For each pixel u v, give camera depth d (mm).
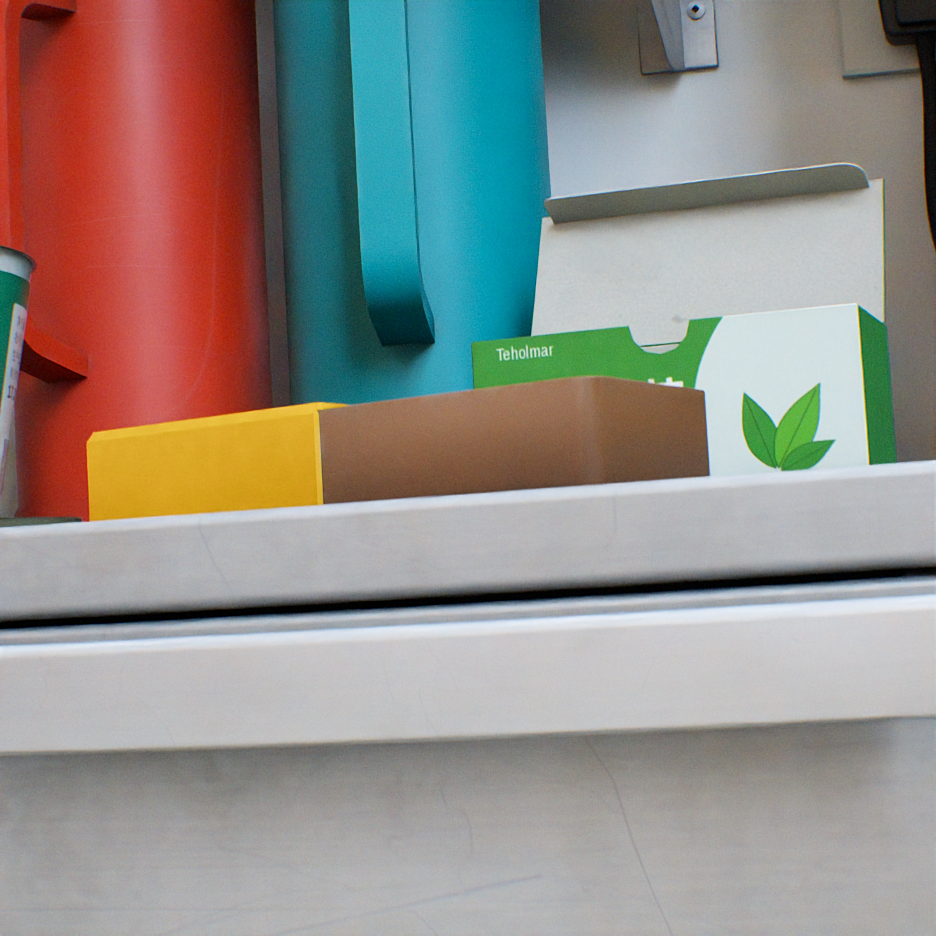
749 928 437
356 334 859
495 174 868
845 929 432
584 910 446
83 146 906
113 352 898
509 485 518
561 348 732
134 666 446
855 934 431
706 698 414
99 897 476
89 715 448
